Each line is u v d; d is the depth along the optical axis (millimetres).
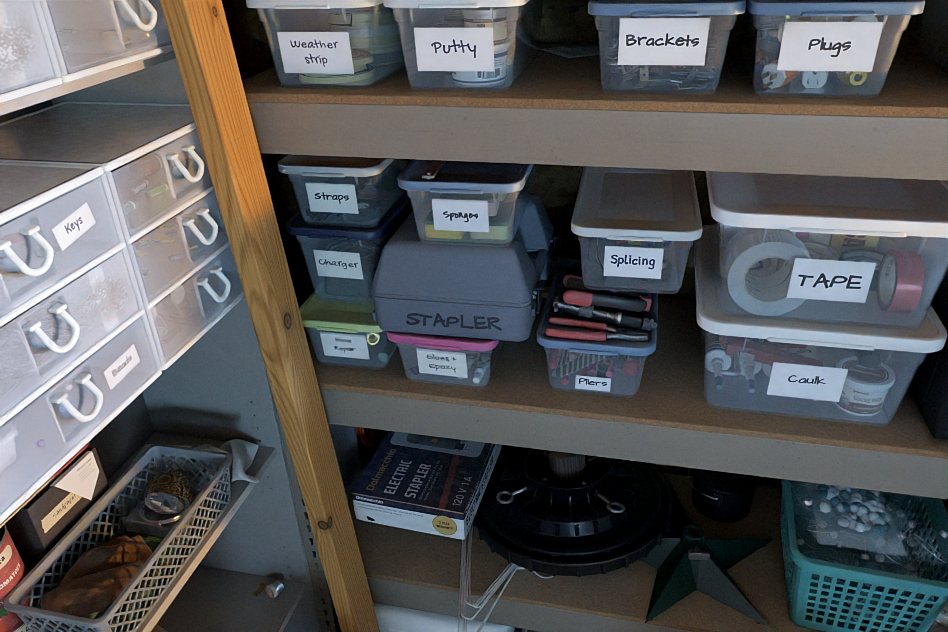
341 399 1397
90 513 1207
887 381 1212
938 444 1180
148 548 1197
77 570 1127
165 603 1172
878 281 1203
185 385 1468
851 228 1042
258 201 1135
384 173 1318
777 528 1701
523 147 1080
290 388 1243
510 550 1558
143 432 1520
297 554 1645
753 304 1164
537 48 1294
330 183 1430
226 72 1049
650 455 1297
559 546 1551
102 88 1187
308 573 1674
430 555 1665
